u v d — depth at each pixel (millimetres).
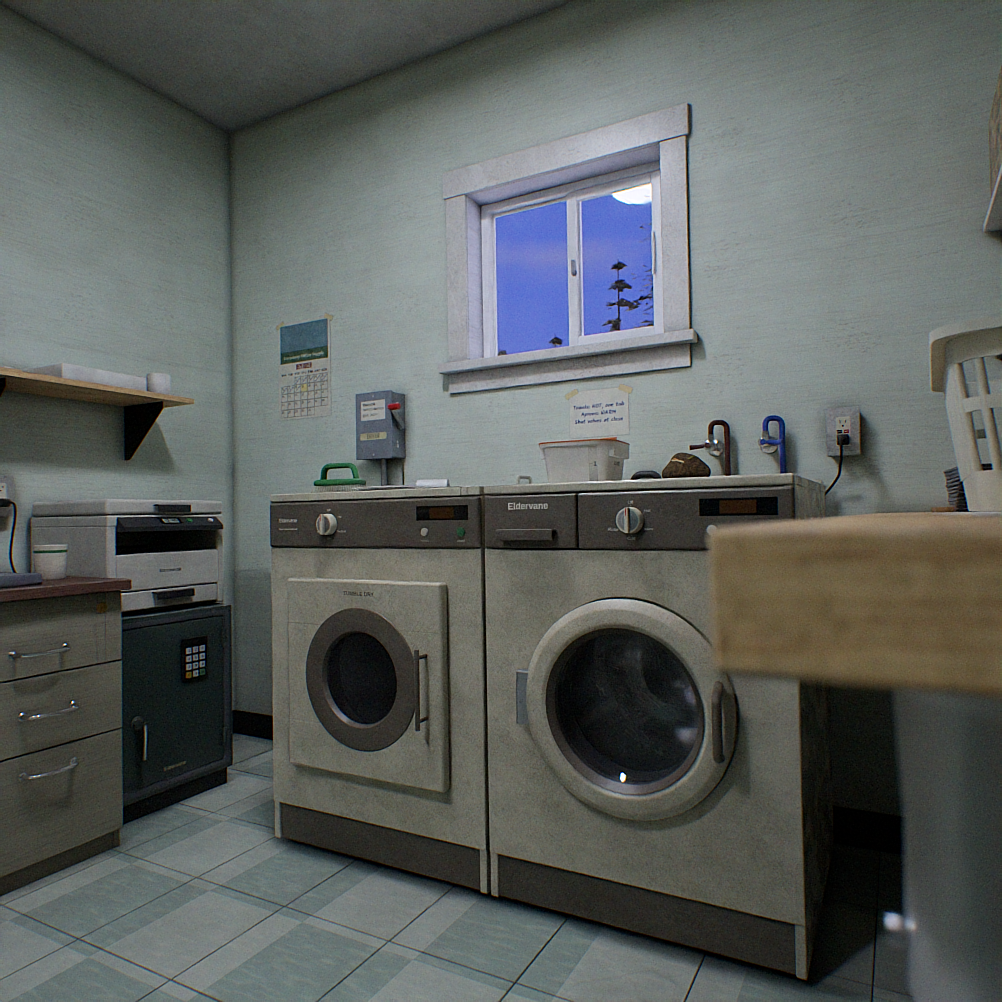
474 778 1724
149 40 2556
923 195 1906
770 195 2090
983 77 1845
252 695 3073
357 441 2698
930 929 209
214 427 3067
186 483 2939
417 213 2687
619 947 1525
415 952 1519
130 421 2691
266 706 3033
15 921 1664
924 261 1904
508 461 2493
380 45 2603
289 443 2985
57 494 2487
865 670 178
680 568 1493
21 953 1539
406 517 1819
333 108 2889
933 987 208
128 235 2743
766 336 2091
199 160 3033
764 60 2102
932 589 171
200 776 2408
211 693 2456
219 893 1774
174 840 2075
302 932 1600
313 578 1946
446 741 1743
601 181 2446
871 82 1968
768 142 2094
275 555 2043
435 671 1740
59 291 2510
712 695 1380
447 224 2606
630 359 2274
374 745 1820
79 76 2591
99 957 1520
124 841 2074
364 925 1624
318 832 1972
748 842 1423
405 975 1443
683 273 2195
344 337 2850
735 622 193
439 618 1737
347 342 2842
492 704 1702
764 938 1418
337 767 1883
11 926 1643
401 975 1443
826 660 182
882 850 1934
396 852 1846
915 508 1908
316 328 2918
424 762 1752
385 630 1807
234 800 2366
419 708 1715
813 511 1686
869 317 1964
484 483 2538
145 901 1742
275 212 3037
